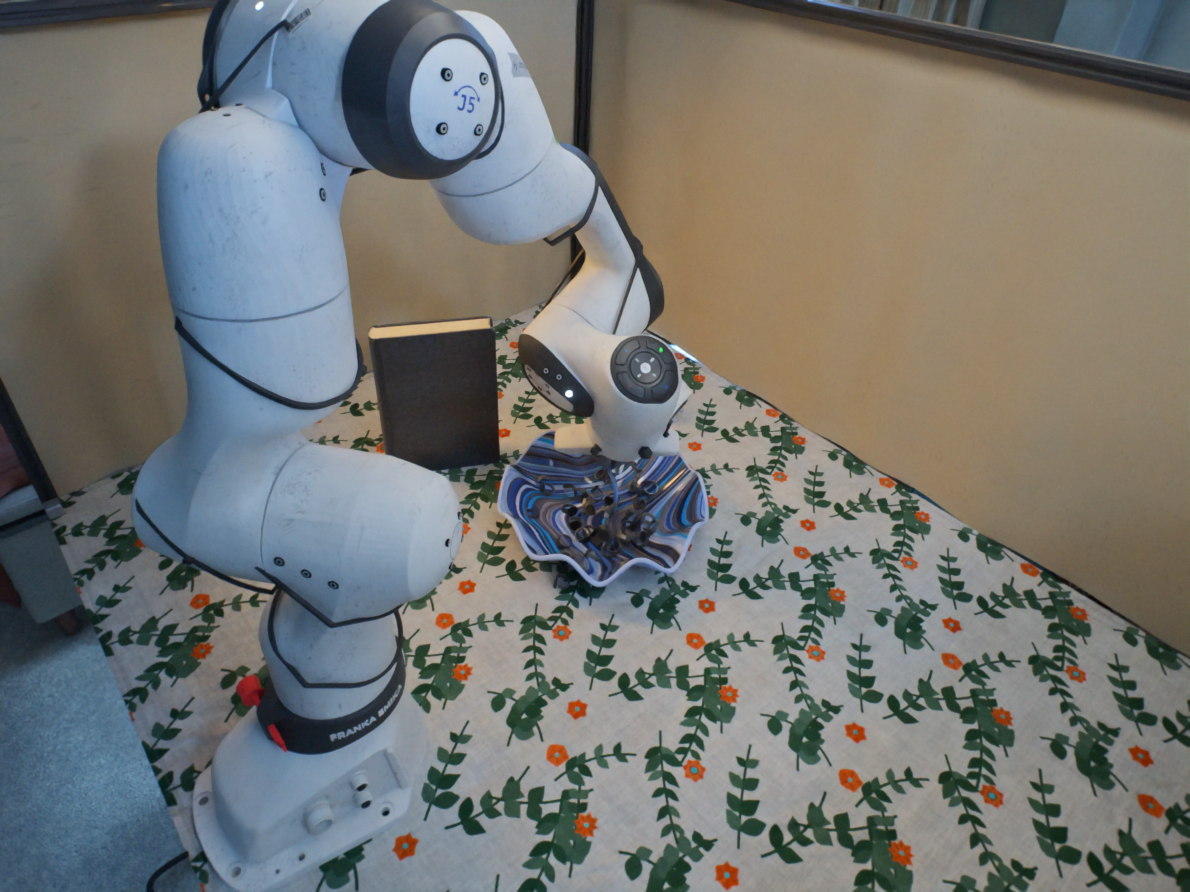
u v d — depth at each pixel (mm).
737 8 1073
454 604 943
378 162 461
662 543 994
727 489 1124
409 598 570
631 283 803
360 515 546
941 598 976
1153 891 710
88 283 972
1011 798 775
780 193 1129
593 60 1325
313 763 683
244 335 468
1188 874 723
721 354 1337
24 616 1932
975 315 974
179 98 950
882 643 918
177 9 882
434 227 1285
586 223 747
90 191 931
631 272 809
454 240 1323
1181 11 1572
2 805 1568
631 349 748
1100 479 927
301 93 457
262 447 545
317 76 446
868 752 808
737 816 751
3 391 940
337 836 715
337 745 681
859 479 1151
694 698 852
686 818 748
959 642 923
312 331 488
